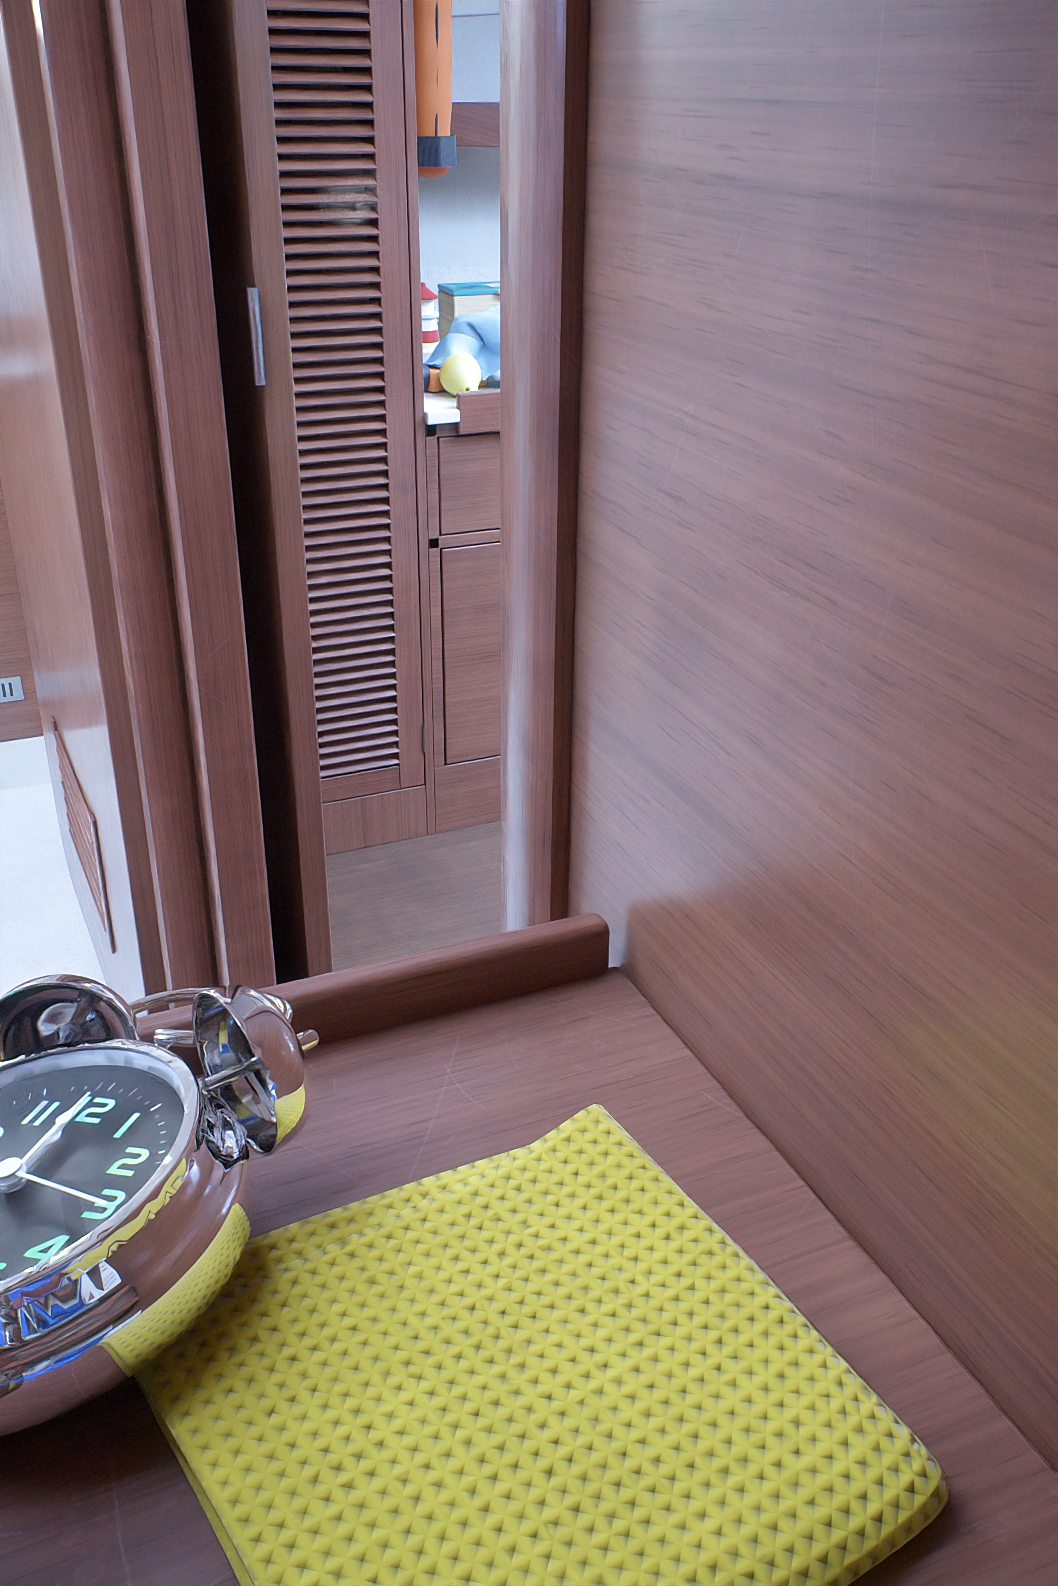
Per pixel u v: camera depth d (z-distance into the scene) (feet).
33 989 1.478
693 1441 1.144
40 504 5.366
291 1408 1.167
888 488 1.146
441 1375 1.198
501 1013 1.716
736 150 1.259
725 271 1.308
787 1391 1.184
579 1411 1.167
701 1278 1.290
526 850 1.941
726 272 1.307
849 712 1.250
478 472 7.374
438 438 7.222
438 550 7.471
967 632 1.089
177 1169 1.190
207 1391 1.179
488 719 8.040
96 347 3.974
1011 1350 1.203
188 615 4.249
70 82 3.686
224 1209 1.221
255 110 3.790
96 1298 1.130
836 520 1.218
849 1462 1.124
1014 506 1.019
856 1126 1.362
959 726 1.117
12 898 7.529
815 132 1.154
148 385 4.110
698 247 1.344
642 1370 1.204
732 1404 1.175
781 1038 1.465
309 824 4.777
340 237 6.946
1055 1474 1.168
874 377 1.138
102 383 4.020
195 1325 1.239
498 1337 1.233
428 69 6.616
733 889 1.502
